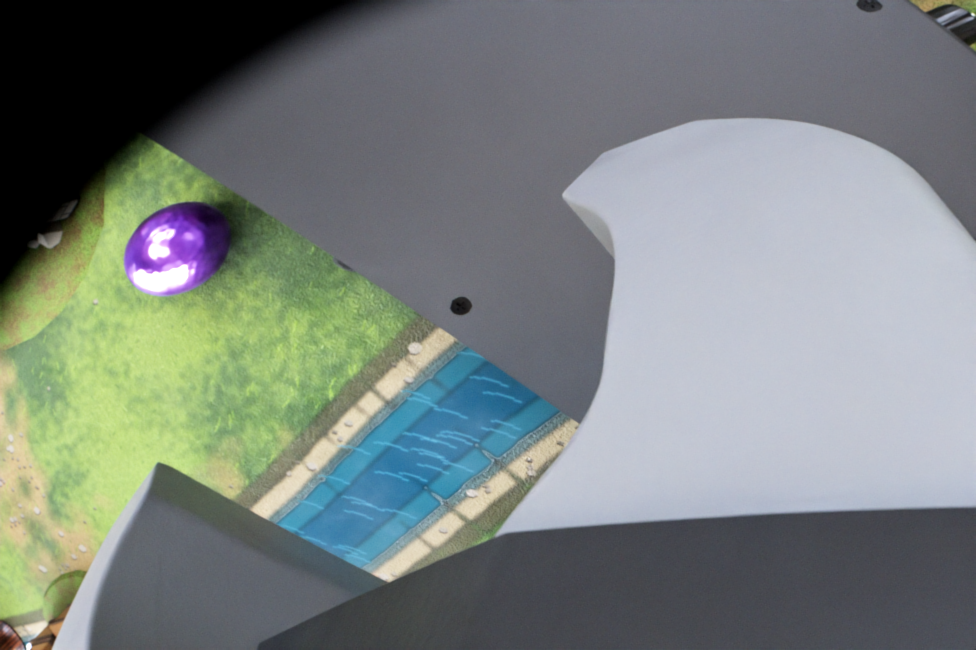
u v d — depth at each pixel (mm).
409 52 108
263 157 121
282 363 232
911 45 117
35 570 285
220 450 254
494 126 128
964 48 116
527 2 103
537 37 111
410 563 299
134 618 55
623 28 111
